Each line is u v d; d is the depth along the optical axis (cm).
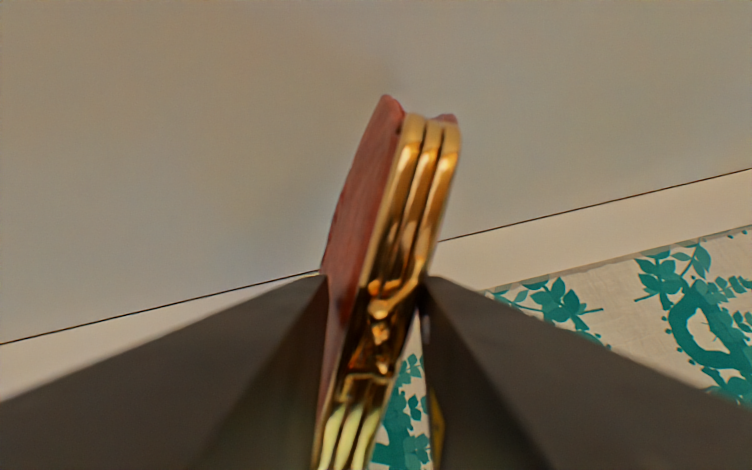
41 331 28.8
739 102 25.4
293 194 22.9
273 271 29.3
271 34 15.2
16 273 23.1
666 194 32.2
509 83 19.8
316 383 8.8
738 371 25.0
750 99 25.4
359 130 20.1
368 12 15.4
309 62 16.5
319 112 18.7
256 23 14.8
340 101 18.4
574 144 25.1
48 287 24.8
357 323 9.4
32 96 15.1
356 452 9.7
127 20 13.7
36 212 19.7
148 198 20.7
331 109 18.7
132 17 13.7
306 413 7.5
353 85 17.9
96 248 22.9
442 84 19.0
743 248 29.3
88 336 28.9
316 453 9.7
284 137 19.4
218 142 18.8
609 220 31.3
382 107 13.2
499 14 16.7
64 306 26.9
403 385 25.7
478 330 5.9
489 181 26.2
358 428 10.1
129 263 24.7
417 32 16.5
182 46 14.8
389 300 8.7
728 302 27.3
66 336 29.0
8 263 22.2
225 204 22.3
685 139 27.4
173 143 18.2
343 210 13.0
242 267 27.9
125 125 17.0
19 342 28.9
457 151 9.3
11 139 16.3
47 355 28.3
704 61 21.7
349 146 20.9
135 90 15.8
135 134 17.4
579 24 18.0
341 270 11.4
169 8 13.7
